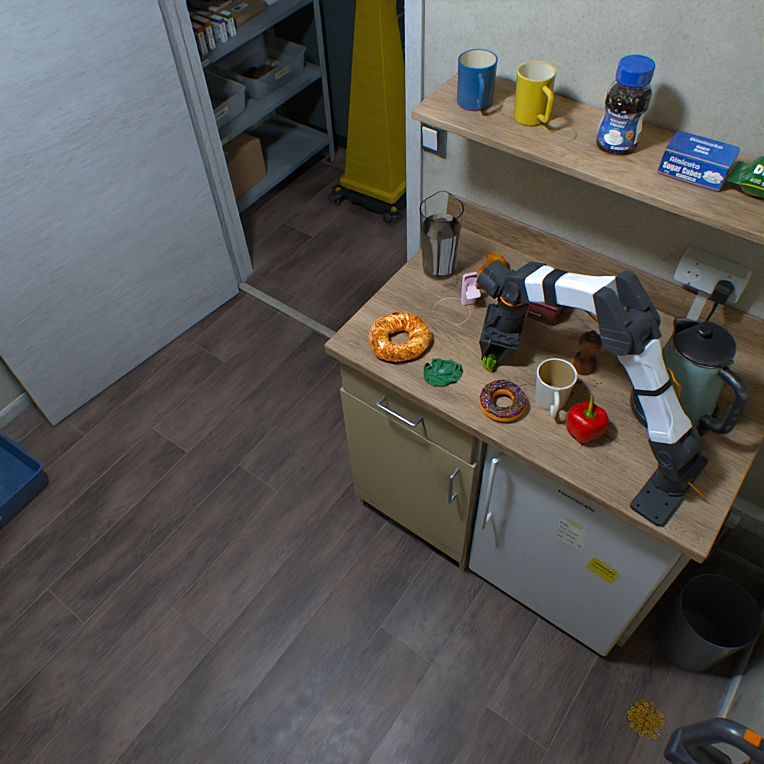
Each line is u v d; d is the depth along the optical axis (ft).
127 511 7.943
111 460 8.380
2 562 7.628
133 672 6.834
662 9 4.093
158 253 8.508
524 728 6.351
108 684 6.776
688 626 5.980
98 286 8.093
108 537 7.750
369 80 9.417
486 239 6.182
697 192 4.142
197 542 7.658
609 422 4.923
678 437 4.195
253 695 6.645
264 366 9.169
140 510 7.939
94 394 8.942
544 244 5.824
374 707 6.525
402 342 5.484
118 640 7.035
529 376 5.212
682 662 6.461
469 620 6.981
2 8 5.841
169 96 7.476
